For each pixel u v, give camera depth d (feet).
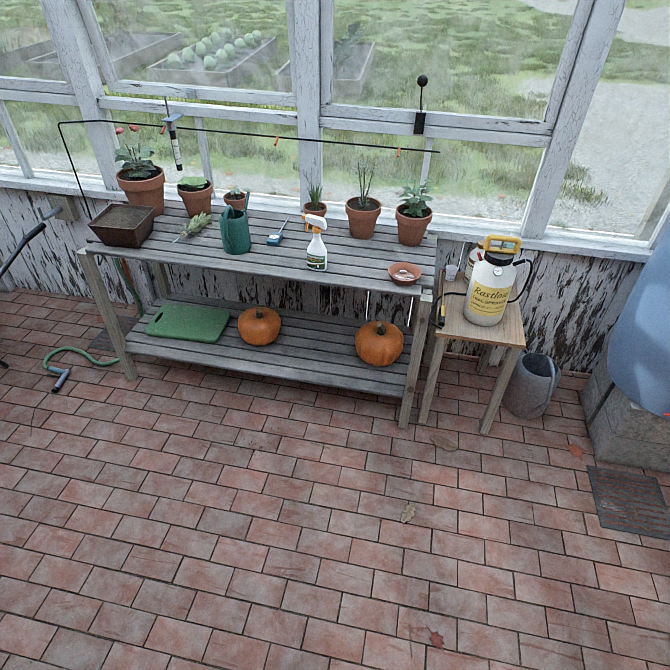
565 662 5.079
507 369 6.412
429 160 6.495
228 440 7.182
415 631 5.274
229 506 6.365
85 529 6.079
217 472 6.754
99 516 6.216
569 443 7.287
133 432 7.253
